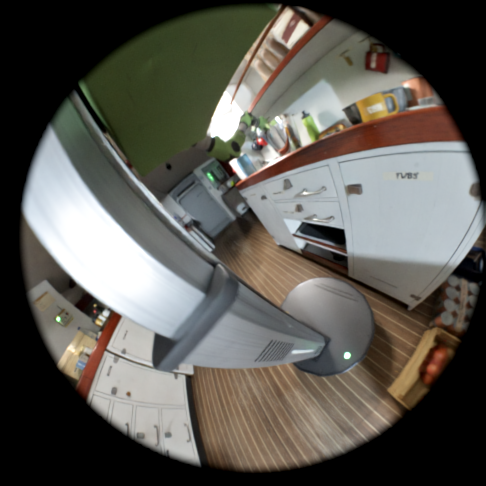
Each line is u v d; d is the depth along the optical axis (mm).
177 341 59
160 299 64
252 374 571
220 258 2316
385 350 274
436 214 108
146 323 57
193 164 2510
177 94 75
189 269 81
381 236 310
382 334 340
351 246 485
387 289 405
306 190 480
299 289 667
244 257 1805
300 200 566
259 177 677
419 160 96
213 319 71
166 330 65
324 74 244
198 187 3175
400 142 109
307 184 452
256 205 1070
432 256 148
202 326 67
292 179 497
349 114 243
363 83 173
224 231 3554
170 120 109
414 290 248
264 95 416
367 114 152
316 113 458
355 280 664
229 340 83
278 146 516
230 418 326
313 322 481
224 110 769
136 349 529
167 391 418
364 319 340
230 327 82
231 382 569
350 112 234
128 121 60
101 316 520
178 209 2995
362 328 322
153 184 1748
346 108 231
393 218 235
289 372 486
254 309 109
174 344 58
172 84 58
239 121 464
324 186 391
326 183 375
